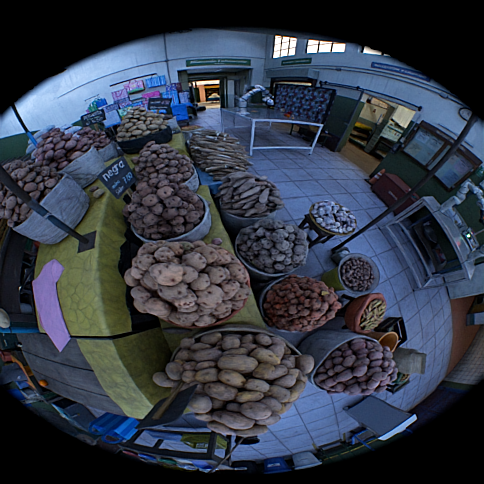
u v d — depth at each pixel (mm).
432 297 1255
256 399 246
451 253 1176
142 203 688
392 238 1673
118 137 943
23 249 438
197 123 3632
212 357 442
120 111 1925
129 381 312
